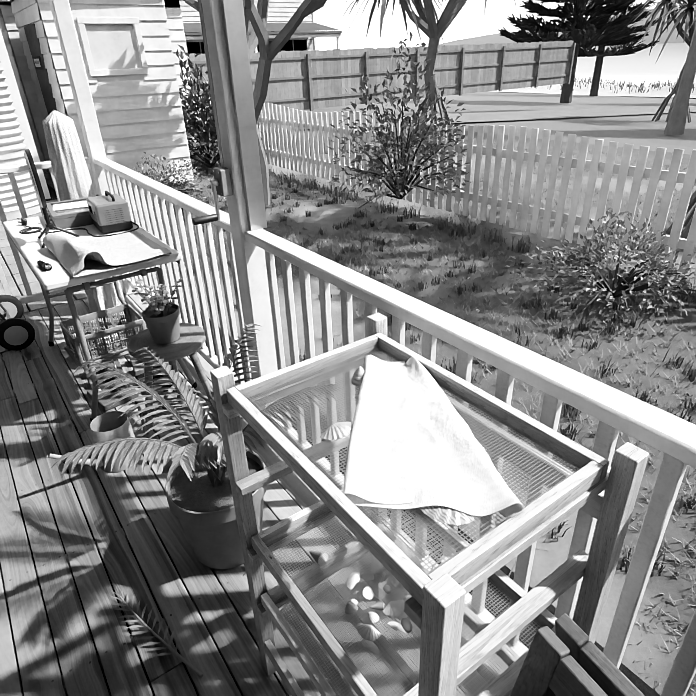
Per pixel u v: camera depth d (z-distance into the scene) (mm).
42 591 1750
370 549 725
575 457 855
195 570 1798
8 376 3082
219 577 1770
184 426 1667
